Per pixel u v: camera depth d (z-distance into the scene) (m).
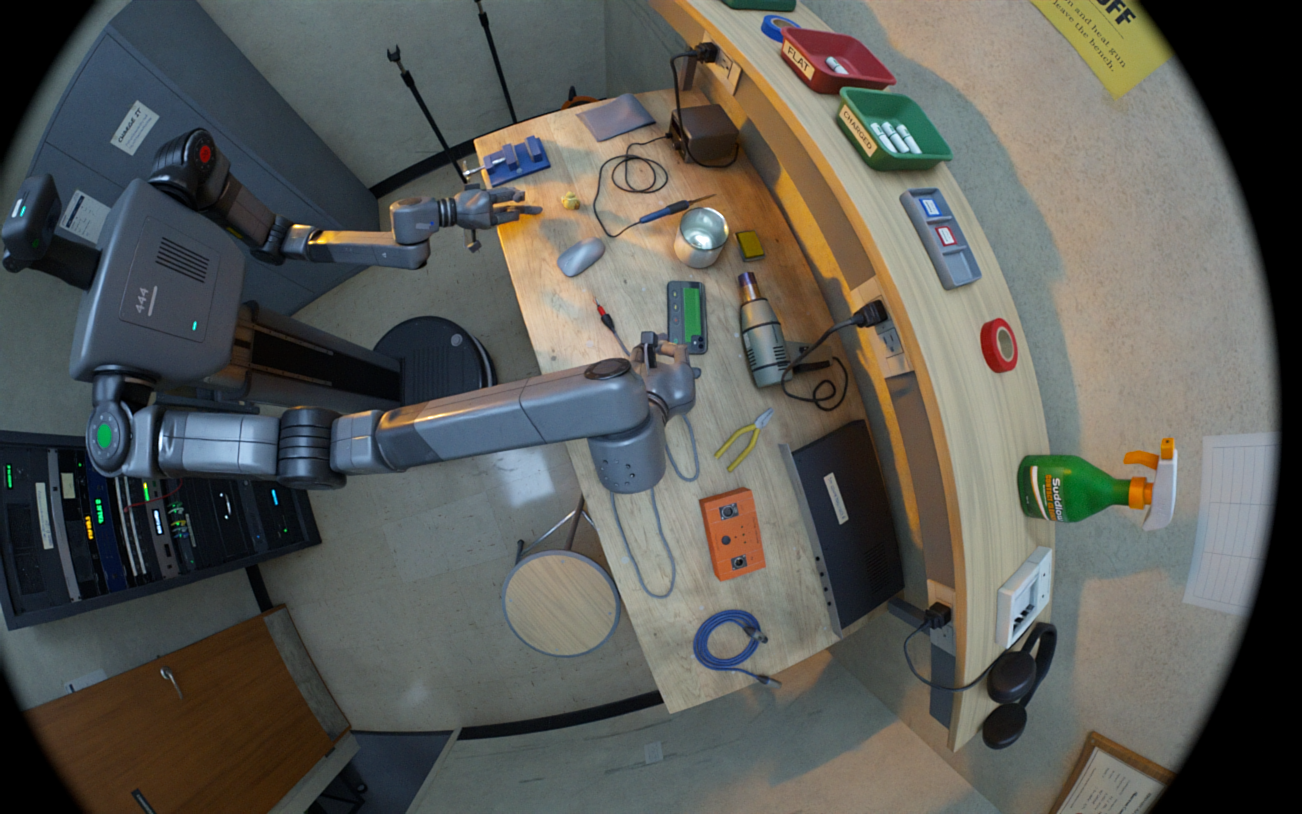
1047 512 0.236
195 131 0.223
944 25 0.175
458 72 1.165
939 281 0.299
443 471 1.605
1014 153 0.208
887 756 0.645
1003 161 0.231
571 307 0.755
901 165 0.292
